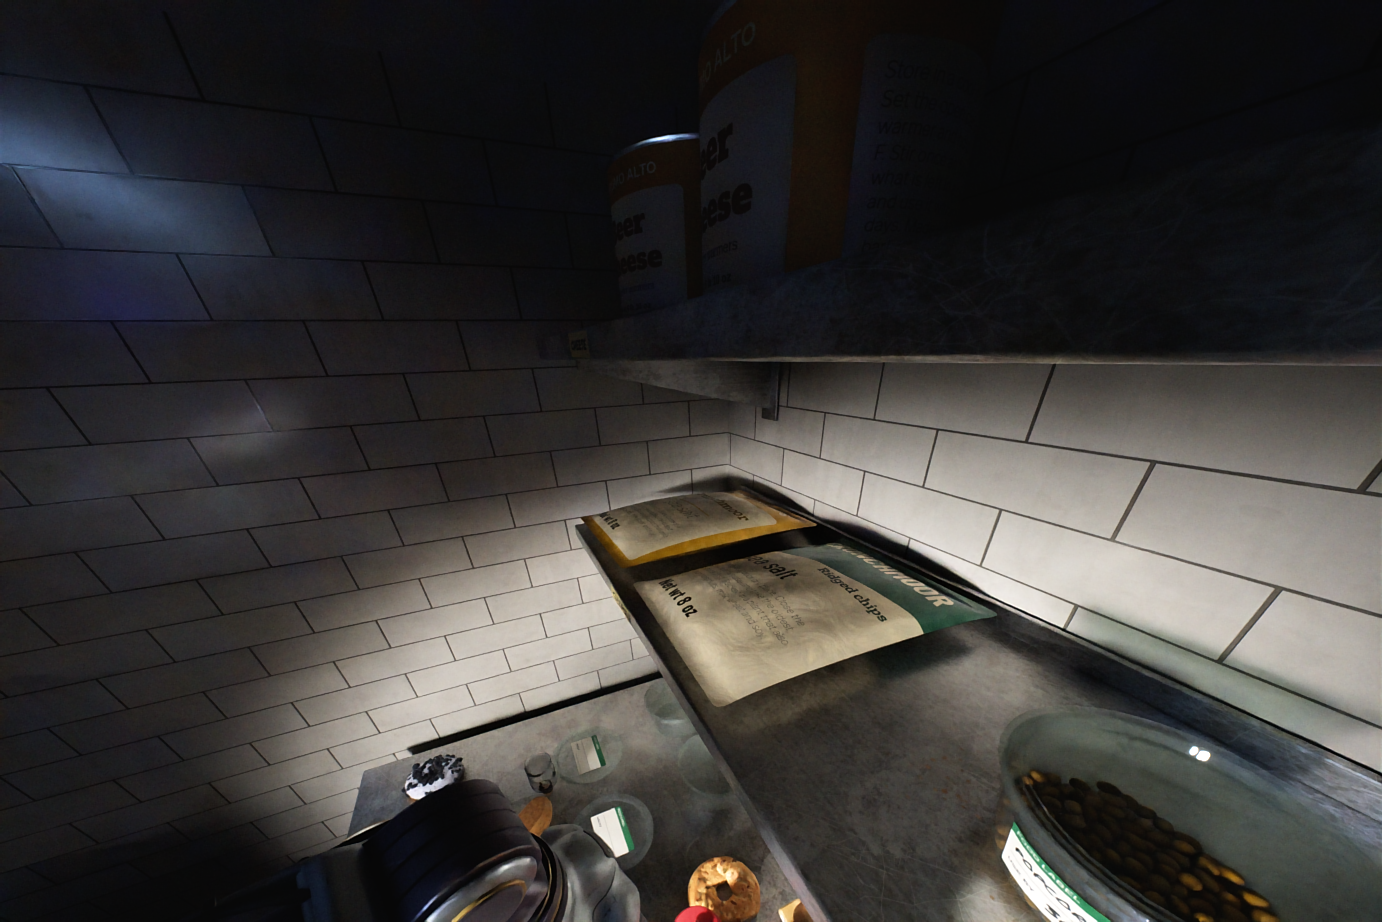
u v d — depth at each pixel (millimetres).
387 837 245
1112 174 268
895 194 222
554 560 761
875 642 342
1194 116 235
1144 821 221
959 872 216
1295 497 237
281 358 502
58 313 423
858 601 370
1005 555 388
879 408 469
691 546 519
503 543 710
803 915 487
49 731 579
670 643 393
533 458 666
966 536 417
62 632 537
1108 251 60
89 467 480
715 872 565
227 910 202
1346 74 194
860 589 384
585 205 548
